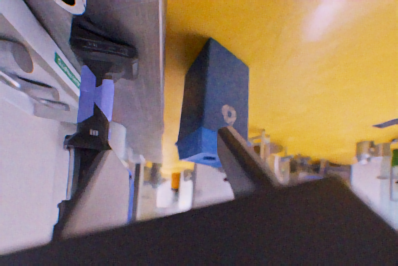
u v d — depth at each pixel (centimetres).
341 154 333.9
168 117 222.8
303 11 85.4
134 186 293.6
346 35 95.9
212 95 101.9
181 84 151.4
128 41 22.7
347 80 131.1
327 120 198.2
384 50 103.4
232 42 105.8
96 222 5.7
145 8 18.3
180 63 126.5
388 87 135.4
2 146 42.8
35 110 41.9
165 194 1386.3
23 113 48.2
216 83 104.0
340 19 87.8
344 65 117.0
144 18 19.4
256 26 94.7
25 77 32.0
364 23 88.9
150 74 28.9
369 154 246.9
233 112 112.9
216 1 83.8
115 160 8.3
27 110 40.0
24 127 48.9
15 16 17.5
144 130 82.2
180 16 92.3
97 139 22.2
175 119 227.4
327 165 382.6
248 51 111.5
